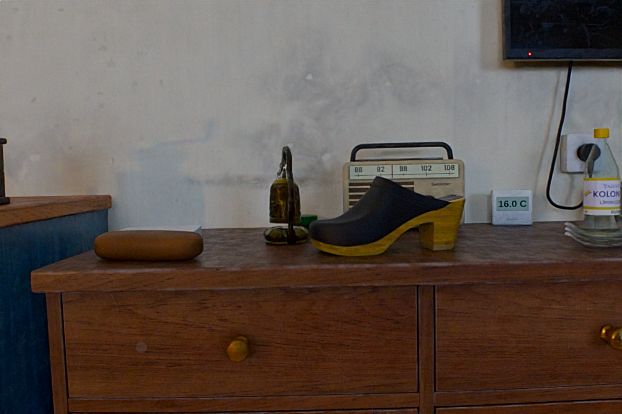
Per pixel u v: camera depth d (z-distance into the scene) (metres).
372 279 0.659
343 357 0.682
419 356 0.684
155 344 0.680
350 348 0.682
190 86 1.124
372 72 1.124
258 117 1.128
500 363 0.683
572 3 1.035
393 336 0.681
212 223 1.139
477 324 0.680
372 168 1.012
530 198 1.049
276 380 0.683
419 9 1.117
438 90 1.127
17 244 0.770
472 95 1.128
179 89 1.125
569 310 0.680
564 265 0.659
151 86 1.124
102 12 1.116
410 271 0.658
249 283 0.659
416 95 1.127
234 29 1.118
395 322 0.680
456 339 0.681
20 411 0.761
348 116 1.129
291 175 0.833
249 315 0.679
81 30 1.119
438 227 0.757
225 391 0.684
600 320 0.681
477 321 0.680
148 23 1.117
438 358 0.683
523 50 1.040
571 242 0.806
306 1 1.115
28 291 0.797
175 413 0.687
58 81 1.124
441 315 0.680
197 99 1.126
